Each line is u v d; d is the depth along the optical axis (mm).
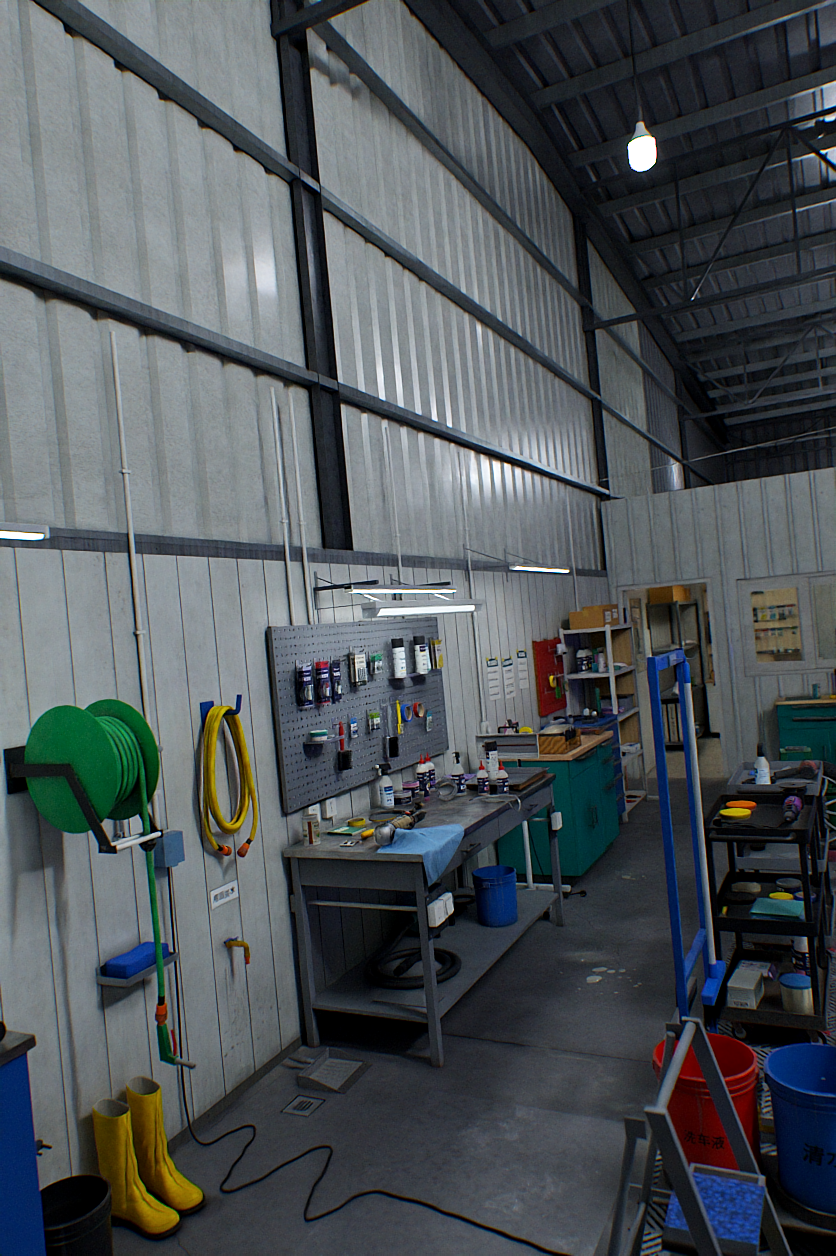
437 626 5521
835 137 9316
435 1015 3671
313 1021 3952
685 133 9212
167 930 3306
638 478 11819
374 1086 3570
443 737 5469
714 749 11036
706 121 8779
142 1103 2952
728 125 9074
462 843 4054
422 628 5330
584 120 8849
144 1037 3162
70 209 3272
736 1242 1839
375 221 5492
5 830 2727
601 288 10793
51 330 3169
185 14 3973
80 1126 2886
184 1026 3350
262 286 4340
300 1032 3992
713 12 7484
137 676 3274
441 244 6407
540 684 7198
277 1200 2896
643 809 8080
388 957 4346
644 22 7507
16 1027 2705
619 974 4453
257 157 4361
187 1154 3208
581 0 6953
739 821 3878
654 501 9344
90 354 3302
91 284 3233
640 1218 2151
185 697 3496
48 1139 2774
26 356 3040
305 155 4740
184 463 3722
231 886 3644
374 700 4739
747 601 8992
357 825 4305
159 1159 2952
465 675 5966
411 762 5062
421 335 5968
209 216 4055
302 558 4315
